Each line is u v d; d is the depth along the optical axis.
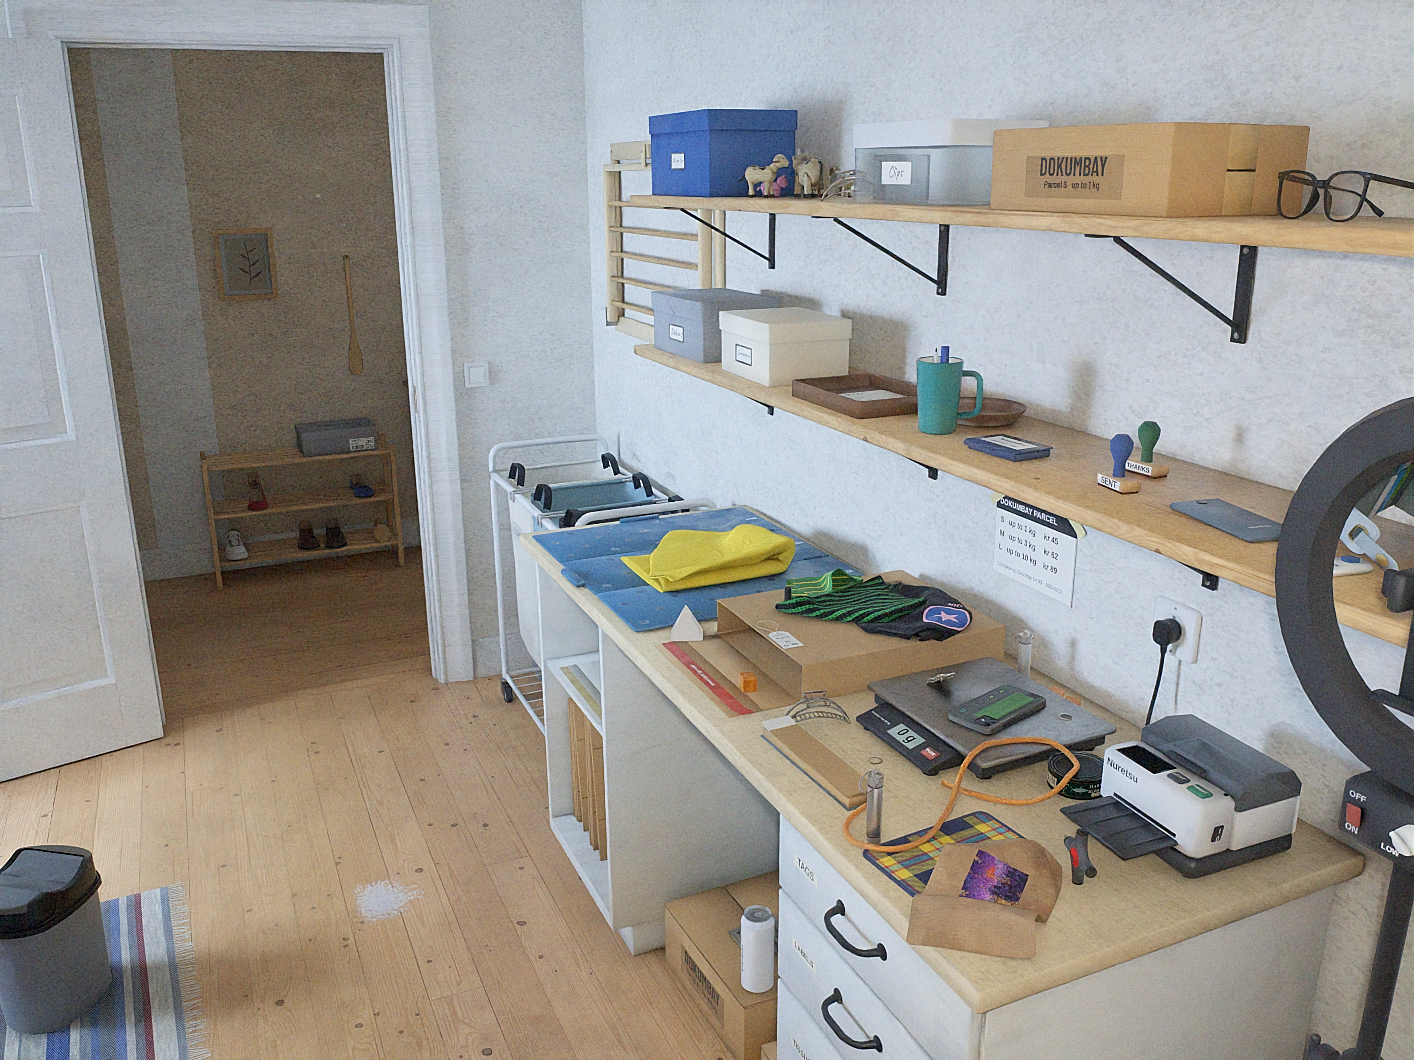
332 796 3.341
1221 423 1.584
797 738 1.731
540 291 3.877
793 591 2.184
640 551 2.623
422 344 3.754
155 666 3.723
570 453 4.070
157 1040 2.378
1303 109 1.404
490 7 3.579
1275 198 1.329
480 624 4.098
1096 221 1.338
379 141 5.074
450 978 2.577
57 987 2.380
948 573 2.228
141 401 4.954
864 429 1.867
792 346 2.222
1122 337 1.734
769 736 1.760
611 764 2.479
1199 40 1.532
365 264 5.185
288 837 3.133
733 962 2.382
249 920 2.779
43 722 3.444
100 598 3.474
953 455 1.684
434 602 4.008
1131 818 1.459
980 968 1.255
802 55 2.481
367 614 4.730
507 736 3.697
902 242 2.230
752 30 2.672
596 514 2.939
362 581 5.114
